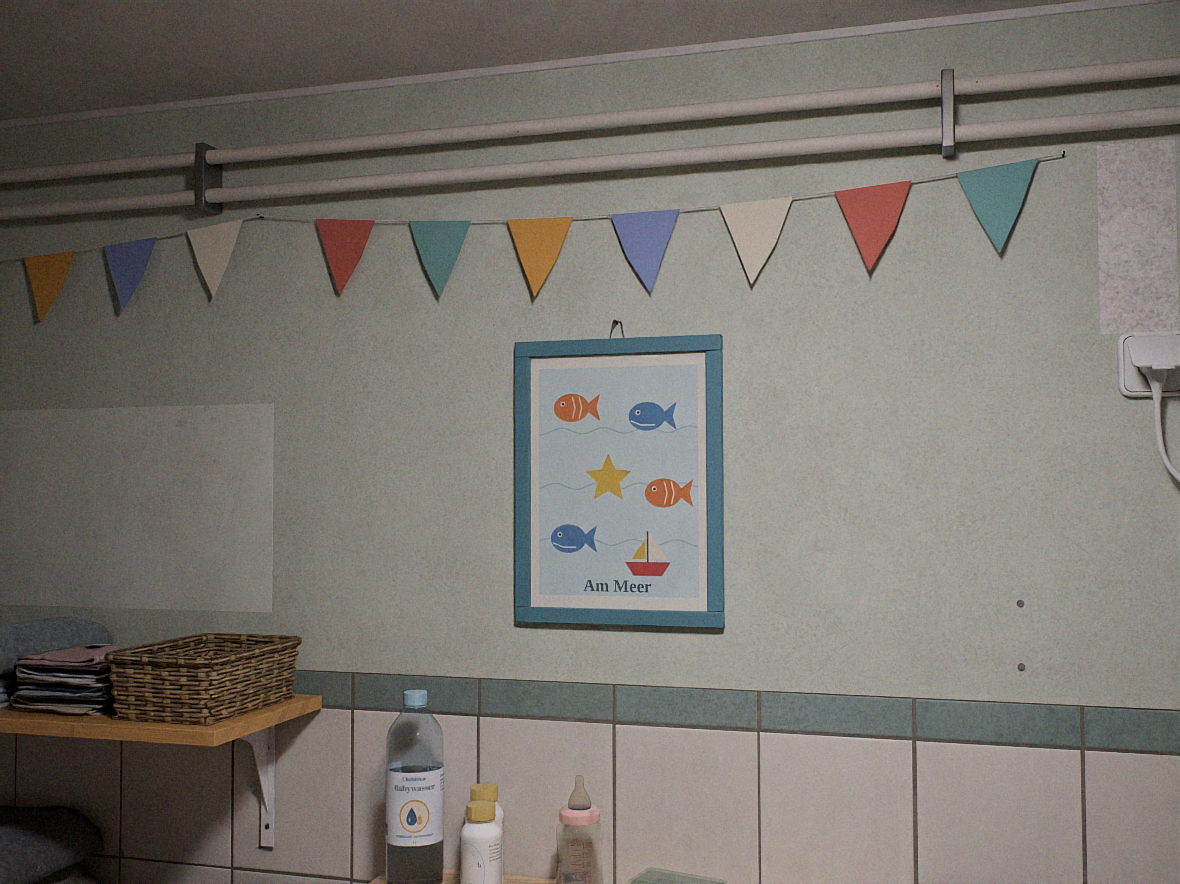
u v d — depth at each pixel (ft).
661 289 5.364
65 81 5.817
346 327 5.806
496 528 5.549
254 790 5.862
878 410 5.075
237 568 5.929
